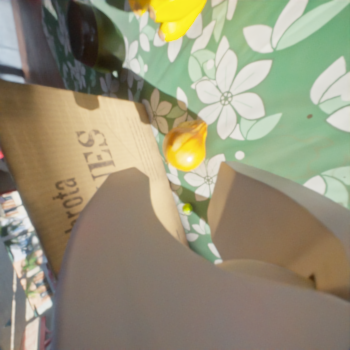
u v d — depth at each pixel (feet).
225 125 0.626
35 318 42.405
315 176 0.475
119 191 0.172
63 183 0.534
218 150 0.680
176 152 0.574
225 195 0.278
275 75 0.472
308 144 0.465
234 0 0.489
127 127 0.794
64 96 0.589
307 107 0.443
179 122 0.789
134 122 0.839
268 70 0.481
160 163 0.946
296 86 0.447
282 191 0.167
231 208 0.263
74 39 0.794
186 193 0.906
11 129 0.459
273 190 0.177
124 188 0.178
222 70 0.574
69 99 0.601
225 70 0.567
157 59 0.770
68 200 0.537
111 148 0.699
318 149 0.453
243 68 0.525
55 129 0.545
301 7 0.397
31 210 0.462
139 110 0.887
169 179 0.977
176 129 0.598
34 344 41.149
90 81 1.358
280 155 0.523
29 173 0.473
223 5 0.514
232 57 0.539
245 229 0.237
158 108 0.863
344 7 0.353
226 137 0.638
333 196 0.459
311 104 0.436
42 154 0.504
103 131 0.685
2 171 44.587
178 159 0.587
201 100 0.668
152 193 0.844
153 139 0.935
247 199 0.222
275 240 0.177
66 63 1.628
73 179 0.559
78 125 0.607
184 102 0.732
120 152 0.732
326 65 0.396
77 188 0.564
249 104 0.544
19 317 40.382
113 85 1.119
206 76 0.622
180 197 0.953
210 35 0.568
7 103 0.462
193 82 0.669
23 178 0.461
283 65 0.453
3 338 37.750
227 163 0.283
